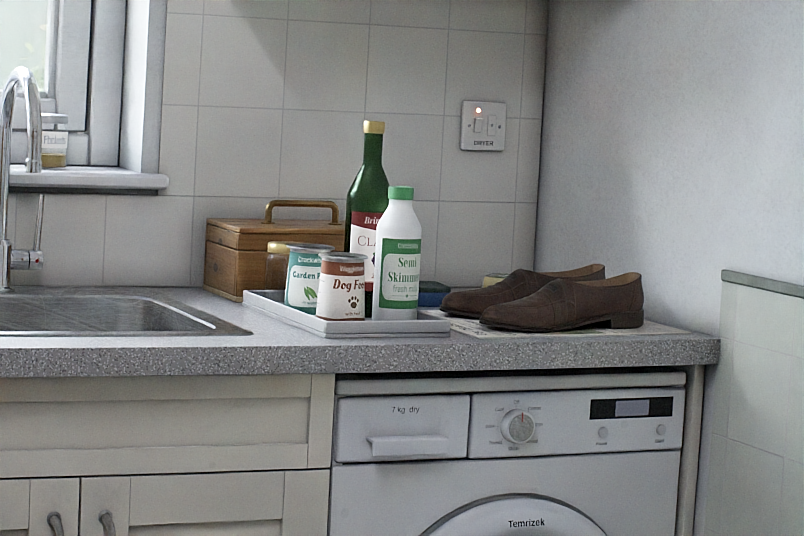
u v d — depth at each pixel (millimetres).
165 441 2764
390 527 2923
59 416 2698
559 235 3564
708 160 3142
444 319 2967
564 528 2992
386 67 3493
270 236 3230
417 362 2866
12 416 2670
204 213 3369
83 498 2710
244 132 3390
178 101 3337
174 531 2777
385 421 2904
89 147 3411
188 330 3011
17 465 2668
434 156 3542
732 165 3081
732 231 3075
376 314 2984
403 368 2857
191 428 2779
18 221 3234
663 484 3119
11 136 3350
